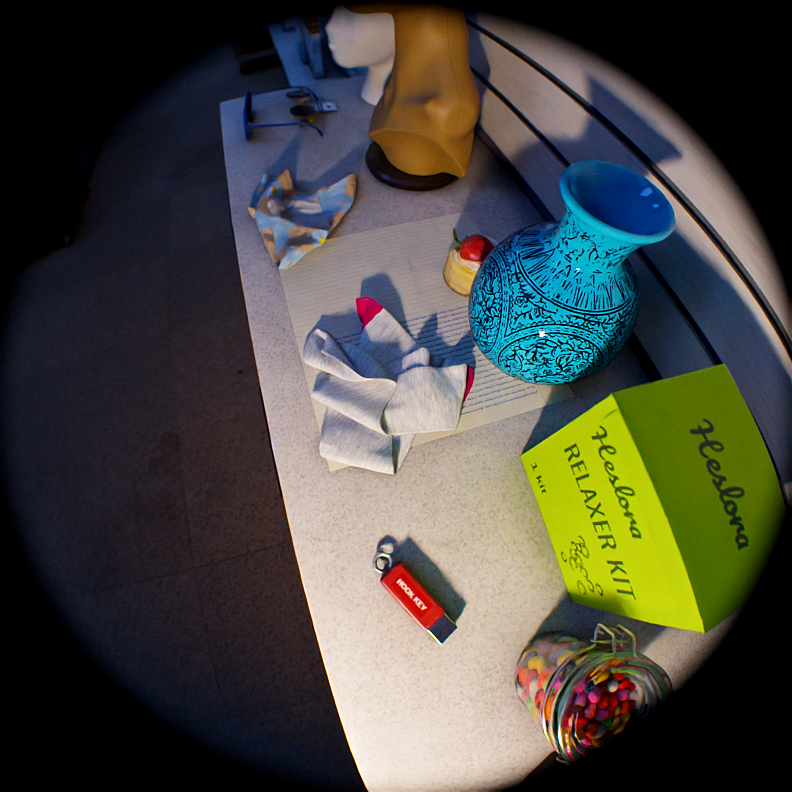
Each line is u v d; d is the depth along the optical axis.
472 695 0.292
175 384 1.381
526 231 0.317
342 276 0.469
